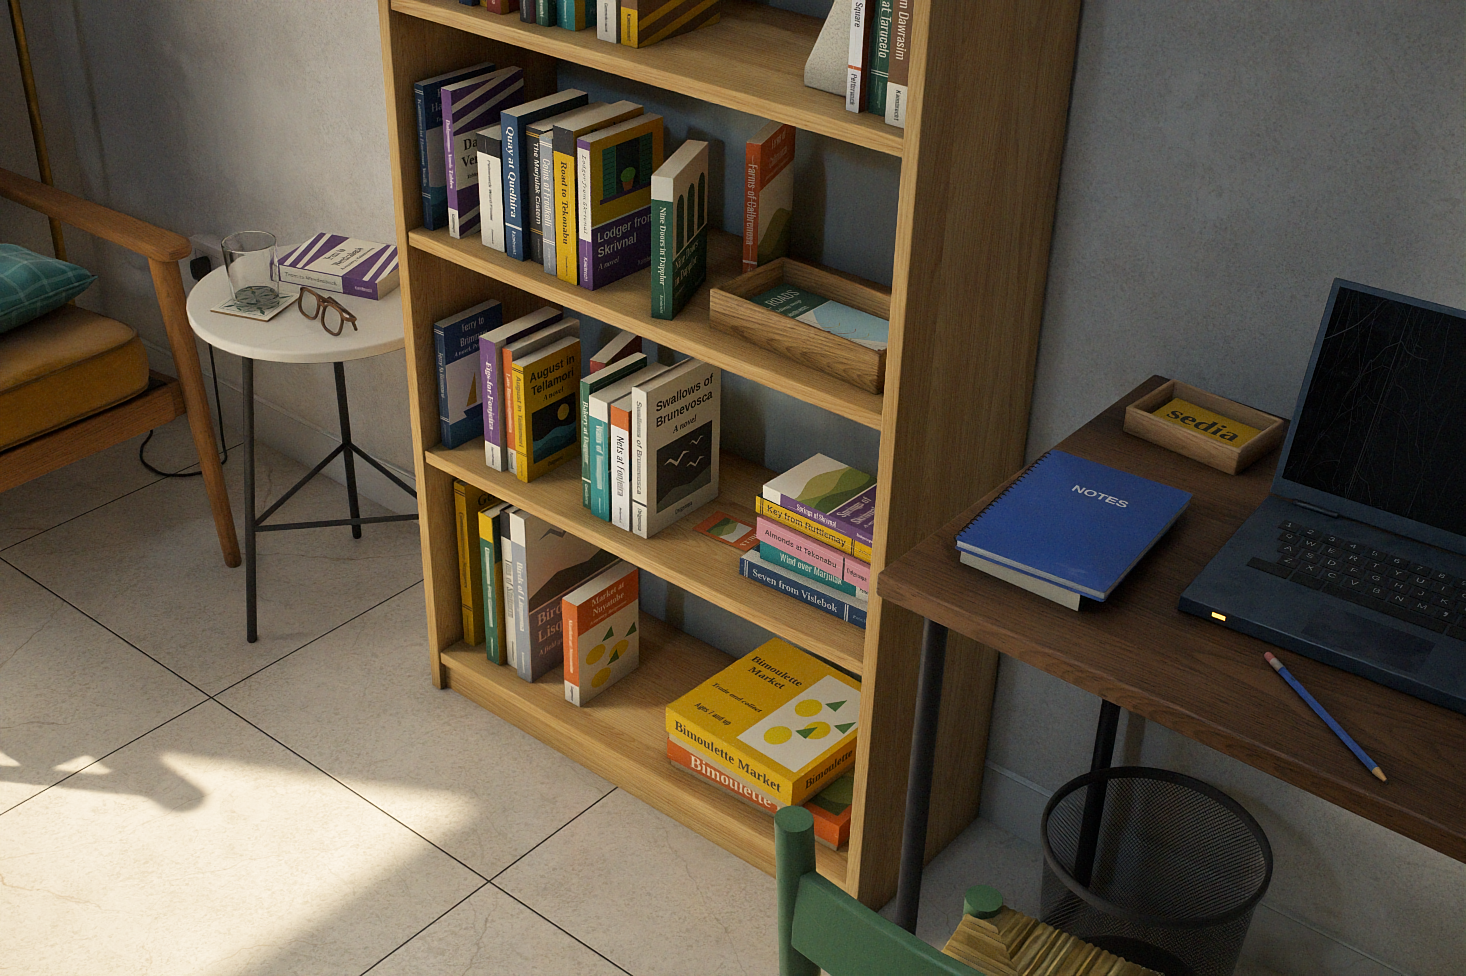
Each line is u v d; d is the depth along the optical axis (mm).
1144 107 1872
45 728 2560
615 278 2156
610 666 2547
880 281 2172
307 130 2846
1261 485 1765
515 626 2534
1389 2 1665
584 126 2057
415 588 2895
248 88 2905
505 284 2462
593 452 2260
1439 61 1657
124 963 2171
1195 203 1877
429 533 2518
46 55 3229
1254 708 1449
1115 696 1485
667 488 2260
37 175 3298
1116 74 1878
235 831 2381
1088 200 1960
